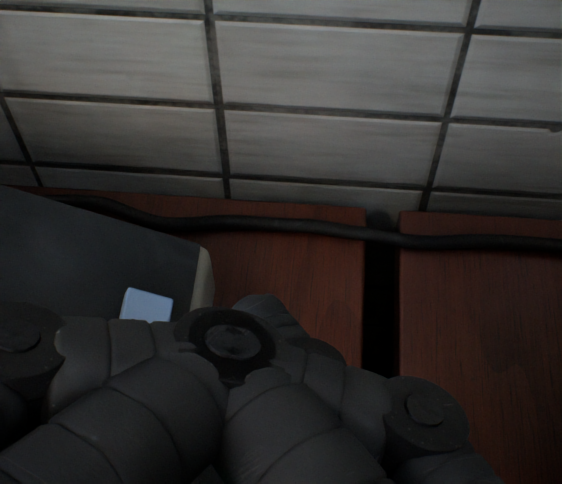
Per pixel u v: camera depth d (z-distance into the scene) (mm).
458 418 124
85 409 103
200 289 282
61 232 268
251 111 337
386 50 300
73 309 256
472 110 324
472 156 349
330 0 282
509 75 306
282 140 351
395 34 293
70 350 111
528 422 297
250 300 194
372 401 120
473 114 326
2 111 351
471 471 115
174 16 295
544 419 298
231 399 114
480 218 350
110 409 103
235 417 113
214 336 121
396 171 363
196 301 279
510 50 295
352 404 119
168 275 277
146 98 335
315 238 345
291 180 376
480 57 299
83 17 299
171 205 356
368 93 321
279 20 292
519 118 326
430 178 365
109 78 327
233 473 111
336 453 108
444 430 120
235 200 357
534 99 315
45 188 362
